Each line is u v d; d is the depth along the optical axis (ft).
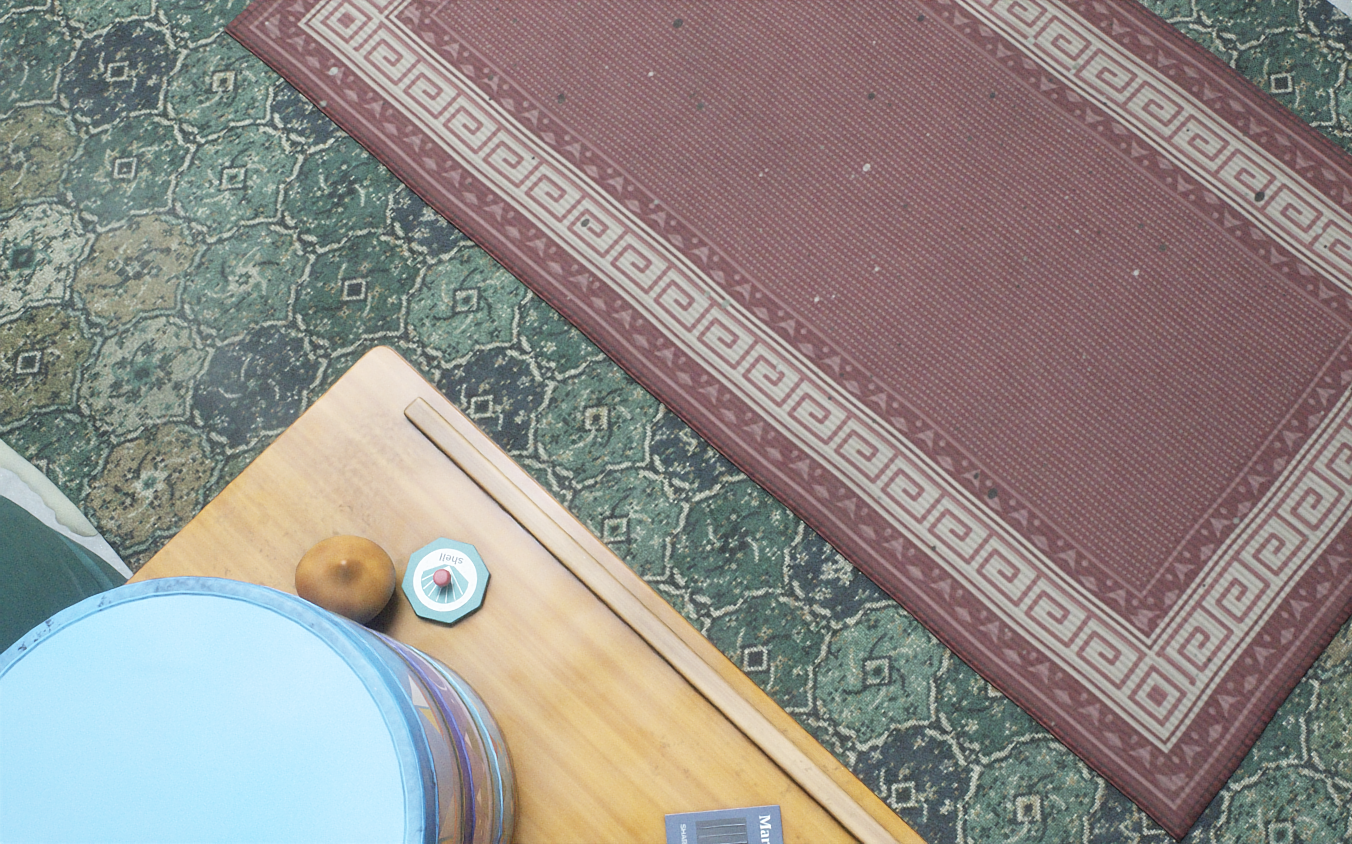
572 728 2.551
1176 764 4.511
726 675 2.575
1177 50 5.204
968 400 4.843
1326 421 4.817
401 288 4.982
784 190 5.059
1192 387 4.852
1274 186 5.054
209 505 2.666
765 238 5.009
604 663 2.582
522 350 4.917
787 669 4.615
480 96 5.166
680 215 5.034
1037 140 5.107
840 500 4.750
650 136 5.119
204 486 4.791
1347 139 5.121
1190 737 4.534
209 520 2.658
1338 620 4.633
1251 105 5.141
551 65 5.199
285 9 5.267
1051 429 4.814
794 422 4.825
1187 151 5.093
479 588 2.600
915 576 4.679
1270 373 4.864
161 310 4.964
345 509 2.662
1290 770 4.521
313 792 1.693
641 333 4.915
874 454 4.793
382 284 4.986
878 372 4.872
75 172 5.109
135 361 4.913
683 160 5.093
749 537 4.734
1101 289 4.951
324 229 5.044
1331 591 4.659
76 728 1.715
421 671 2.083
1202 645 4.613
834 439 4.808
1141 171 5.072
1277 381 4.856
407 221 5.051
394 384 2.729
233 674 1.732
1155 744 4.529
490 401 4.868
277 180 5.097
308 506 2.664
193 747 1.708
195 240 5.035
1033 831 4.474
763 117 5.138
